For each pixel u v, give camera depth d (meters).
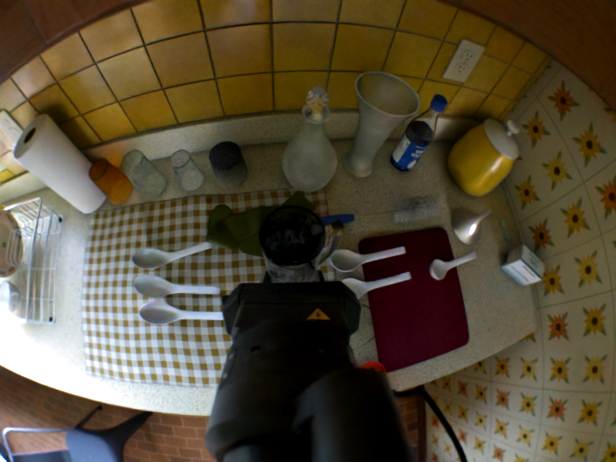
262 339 0.132
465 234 0.548
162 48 0.329
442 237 0.559
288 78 0.452
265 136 0.597
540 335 0.468
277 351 0.120
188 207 0.558
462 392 0.812
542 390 0.403
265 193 0.577
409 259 0.537
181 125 0.520
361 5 0.302
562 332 0.386
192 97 0.455
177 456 1.005
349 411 0.067
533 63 0.346
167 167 0.595
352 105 0.540
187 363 0.444
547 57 0.311
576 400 0.261
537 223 0.505
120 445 0.724
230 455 0.079
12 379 0.932
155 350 0.447
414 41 0.367
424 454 0.989
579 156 0.327
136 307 0.475
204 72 0.403
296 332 0.135
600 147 0.254
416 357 0.464
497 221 0.587
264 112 0.537
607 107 0.198
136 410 1.086
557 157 0.401
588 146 0.291
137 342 0.449
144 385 0.418
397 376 0.453
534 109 0.439
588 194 0.317
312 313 0.182
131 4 0.067
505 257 0.536
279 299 0.203
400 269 0.529
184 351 0.453
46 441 0.804
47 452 0.447
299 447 0.077
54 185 0.395
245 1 0.283
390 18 0.324
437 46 0.371
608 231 0.261
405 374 0.454
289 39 0.365
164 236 0.533
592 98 0.235
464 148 0.542
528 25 0.063
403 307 0.501
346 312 0.208
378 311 0.497
